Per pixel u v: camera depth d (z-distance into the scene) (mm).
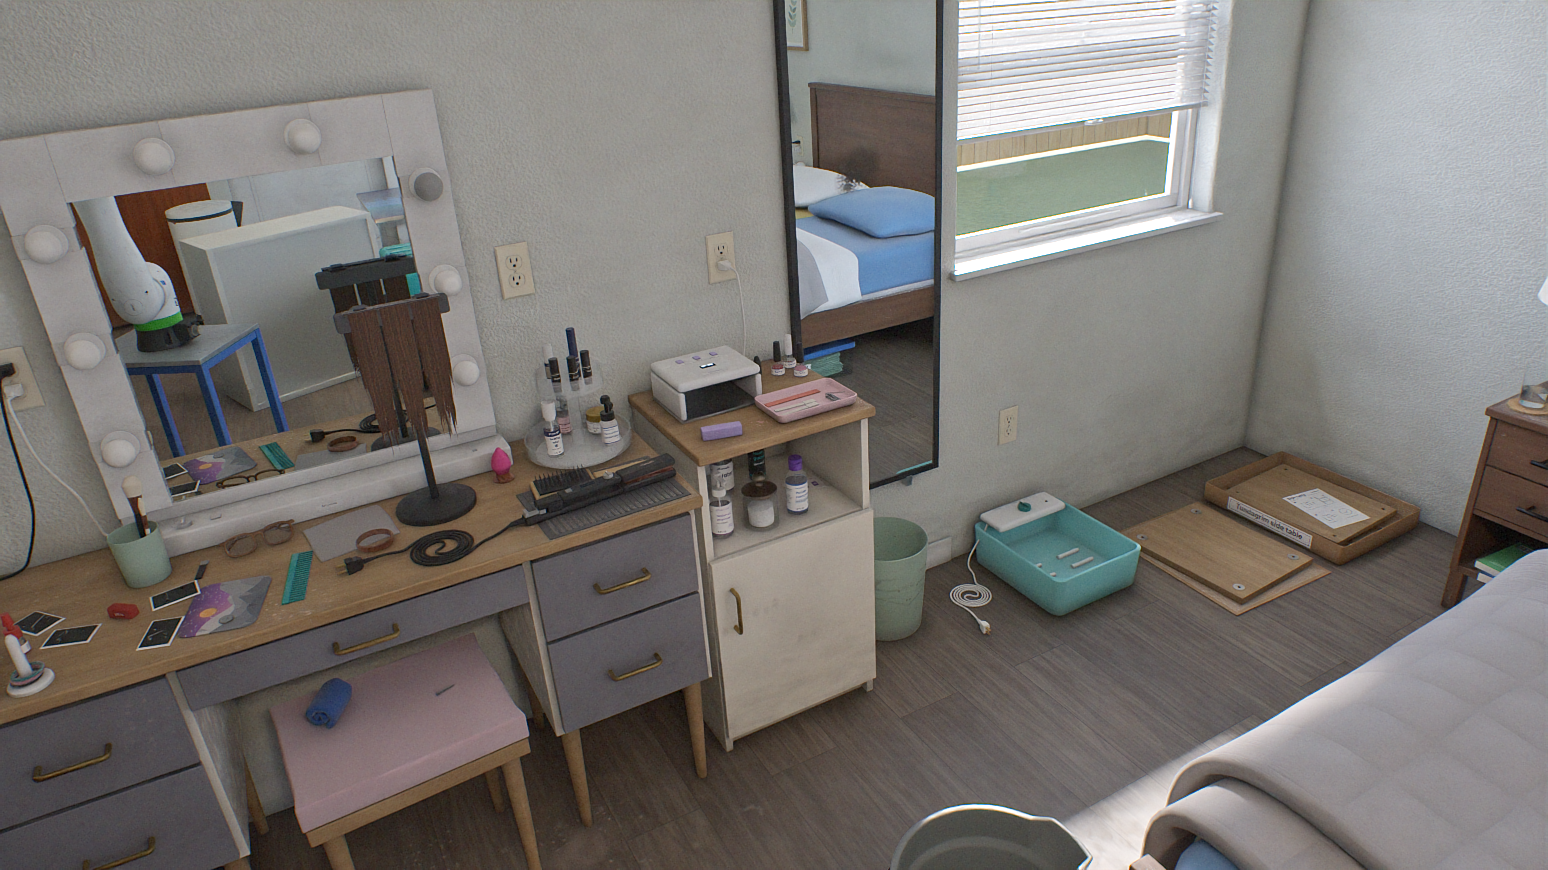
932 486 2885
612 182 2103
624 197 2128
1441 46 2656
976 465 2944
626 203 2135
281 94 1748
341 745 1761
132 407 1750
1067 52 2630
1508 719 1418
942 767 2246
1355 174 2966
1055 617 2731
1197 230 3061
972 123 2569
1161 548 2964
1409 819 1270
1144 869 1349
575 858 2070
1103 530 2921
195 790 1633
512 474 2039
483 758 1793
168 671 1533
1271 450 3488
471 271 2024
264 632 1587
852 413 2129
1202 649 2565
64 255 1621
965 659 2591
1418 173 2799
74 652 1555
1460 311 2792
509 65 1920
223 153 1683
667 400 2174
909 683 2518
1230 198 3085
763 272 2360
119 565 1705
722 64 2130
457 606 1753
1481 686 1476
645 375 2303
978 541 2954
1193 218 3013
